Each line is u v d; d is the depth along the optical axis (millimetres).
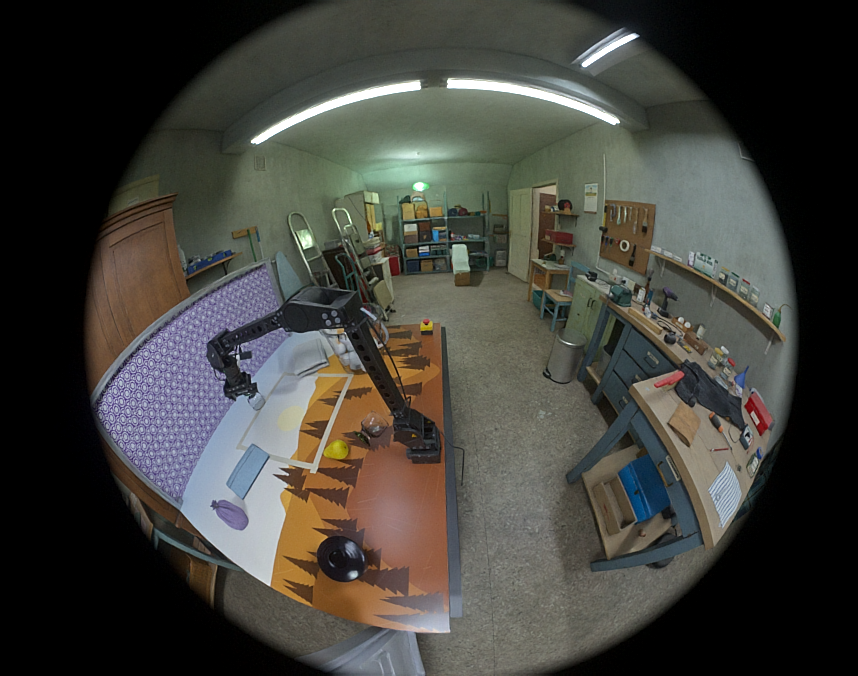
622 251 1517
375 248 2977
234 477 406
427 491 496
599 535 618
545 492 977
